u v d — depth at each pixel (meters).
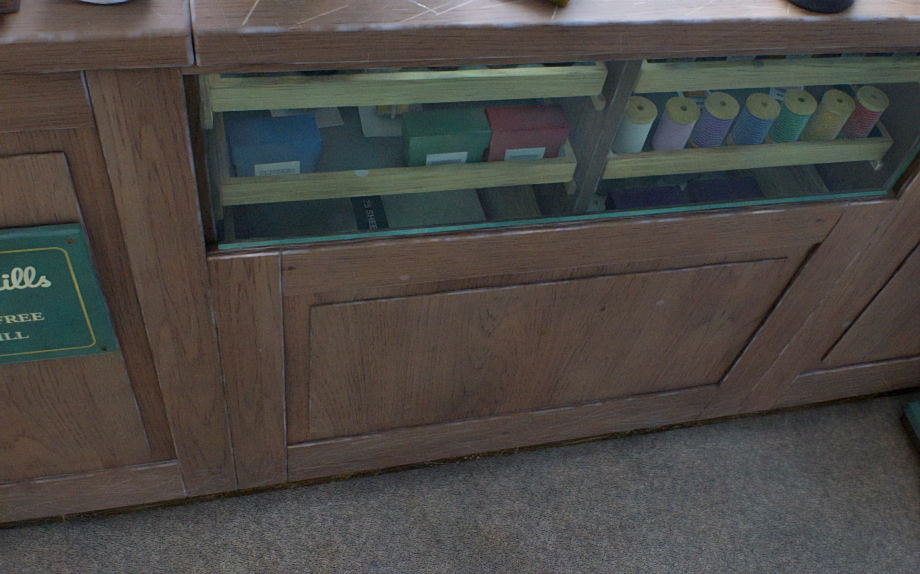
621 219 1.009
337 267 0.945
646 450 1.563
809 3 0.783
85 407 1.052
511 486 1.483
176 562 1.327
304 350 1.072
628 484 1.519
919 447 1.643
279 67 0.720
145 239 0.843
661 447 1.571
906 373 1.560
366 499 1.431
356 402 1.193
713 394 1.441
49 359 0.962
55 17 0.635
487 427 1.341
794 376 1.454
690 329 1.248
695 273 1.131
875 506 1.568
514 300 1.083
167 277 0.894
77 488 1.198
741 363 1.368
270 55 0.681
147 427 1.130
